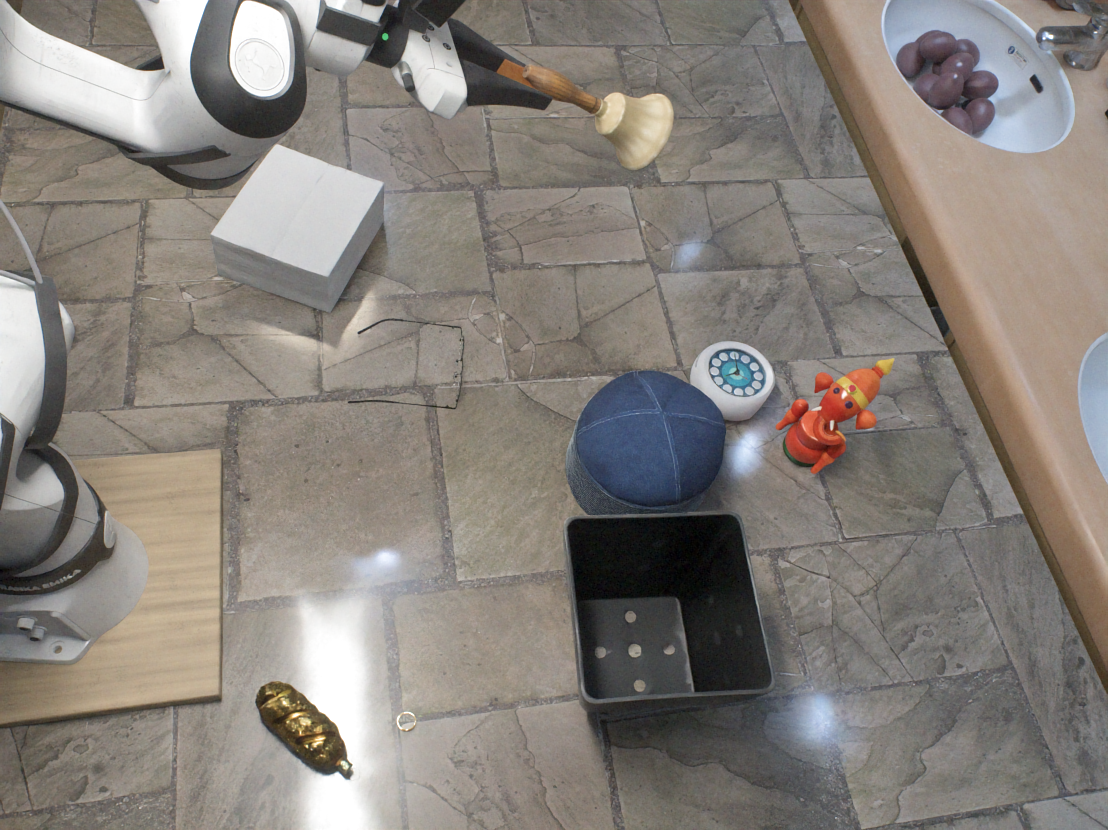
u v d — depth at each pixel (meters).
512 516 1.141
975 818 1.025
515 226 1.383
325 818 0.944
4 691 0.951
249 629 1.031
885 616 1.135
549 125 1.503
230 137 0.720
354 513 1.117
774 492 1.205
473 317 1.288
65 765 0.939
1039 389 1.441
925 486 1.239
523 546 1.123
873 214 1.491
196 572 1.039
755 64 1.648
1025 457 1.430
